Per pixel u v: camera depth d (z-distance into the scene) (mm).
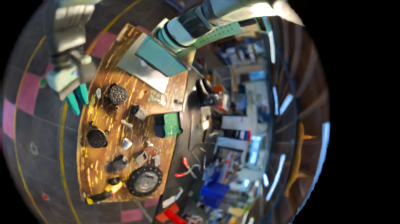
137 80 534
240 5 51
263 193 1607
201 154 1003
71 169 723
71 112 798
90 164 365
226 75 4036
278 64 1520
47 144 533
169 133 552
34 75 331
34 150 346
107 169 421
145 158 545
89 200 234
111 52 421
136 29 494
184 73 784
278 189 770
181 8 1775
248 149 4266
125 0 946
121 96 420
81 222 471
